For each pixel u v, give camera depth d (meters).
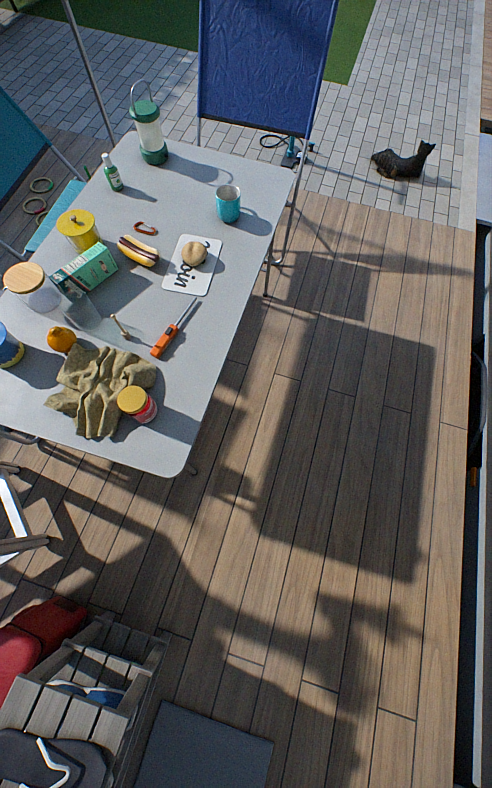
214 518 1.362
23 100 2.405
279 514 1.380
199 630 1.210
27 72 2.546
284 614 1.242
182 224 1.063
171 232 1.047
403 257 1.978
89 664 0.902
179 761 1.067
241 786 1.051
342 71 2.766
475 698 1.247
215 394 1.577
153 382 0.832
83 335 0.887
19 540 1.128
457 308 1.847
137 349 0.878
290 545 1.335
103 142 2.263
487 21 3.256
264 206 1.113
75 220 0.916
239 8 1.277
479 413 1.829
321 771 1.077
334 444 1.508
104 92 2.491
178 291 0.954
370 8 3.247
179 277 0.974
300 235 2.009
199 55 1.382
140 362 0.859
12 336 0.815
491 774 1.101
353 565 1.318
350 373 1.655
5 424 0.784
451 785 1.079
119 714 0.711
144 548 1.307
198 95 1.468
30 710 0.705
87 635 1.003
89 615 1.213
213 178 1.156
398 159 2.190
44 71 2.562
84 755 0.671
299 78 1.372
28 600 1.222
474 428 1.833
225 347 0.893
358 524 1.379
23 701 0.709
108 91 2.498
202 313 0.933
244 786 1.051
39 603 1.220
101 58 2.671
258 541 1.336
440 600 1.284
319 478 1.445
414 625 1.248
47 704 0.709
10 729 0.685
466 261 1.989
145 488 1.395
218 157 1.201
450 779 1.085
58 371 0.843
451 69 2.863
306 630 1.226
